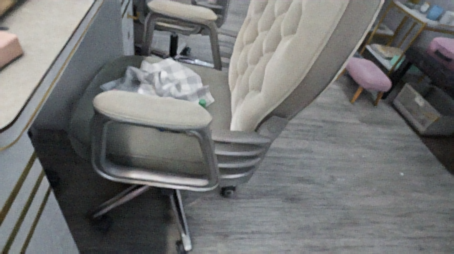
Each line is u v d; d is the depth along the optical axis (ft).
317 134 5.235
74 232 3.044
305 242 3.536
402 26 7.990
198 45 6.860
